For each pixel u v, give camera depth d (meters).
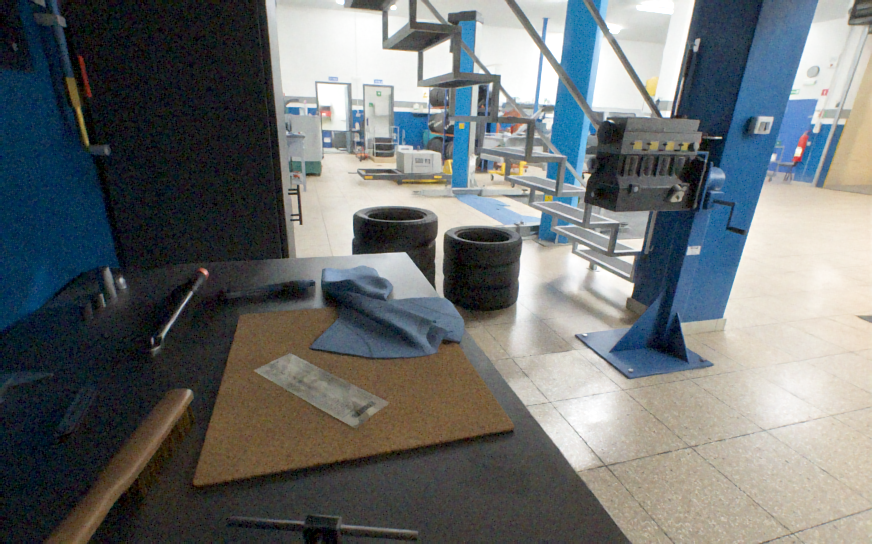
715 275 2.578
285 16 12.403
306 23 12.607
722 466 1.636
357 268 1.048
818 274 3.894
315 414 0.538
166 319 0.734
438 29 2.088
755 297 3.304
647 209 1.982
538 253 4.216
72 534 0.331
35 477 0.438
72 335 0.711
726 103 2.235
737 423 1.878
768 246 4.777
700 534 1.359
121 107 1.067
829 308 3.147
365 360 0.661
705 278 2.564
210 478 0.439
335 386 0.594
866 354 2.508
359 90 13.634
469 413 0.550
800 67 12.606
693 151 1.956
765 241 4.988
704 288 2.591
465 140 6.939
